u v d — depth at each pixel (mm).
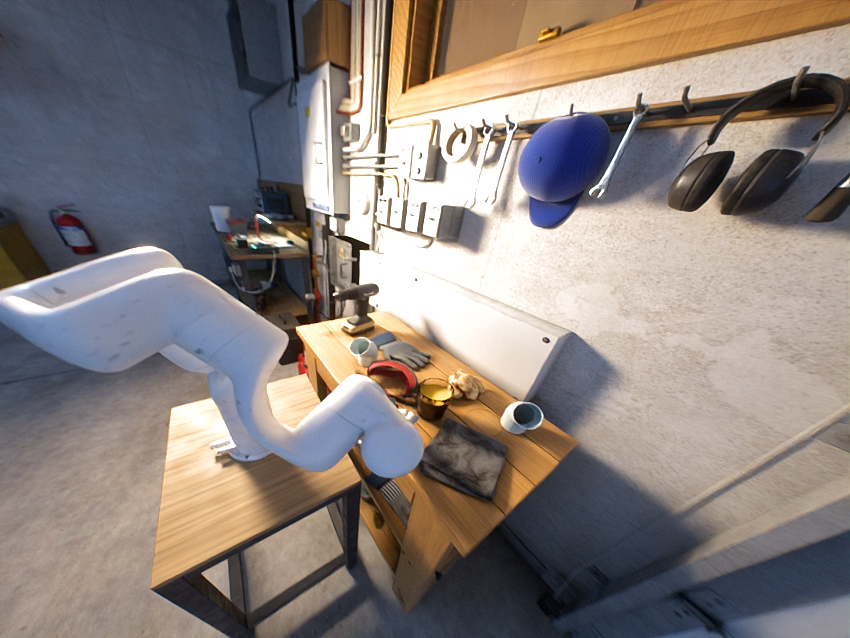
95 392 1603
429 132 900
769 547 441
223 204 2935
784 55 371
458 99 762
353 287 926
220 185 2837
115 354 240
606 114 516
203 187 2768
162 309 262
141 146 2387
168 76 2269
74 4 1875
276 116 2020
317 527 1090
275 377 1889
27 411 1438
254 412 286
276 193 2114
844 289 380
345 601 904
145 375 1775
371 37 971
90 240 2438
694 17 410
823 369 410
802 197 388
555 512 887
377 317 1170
